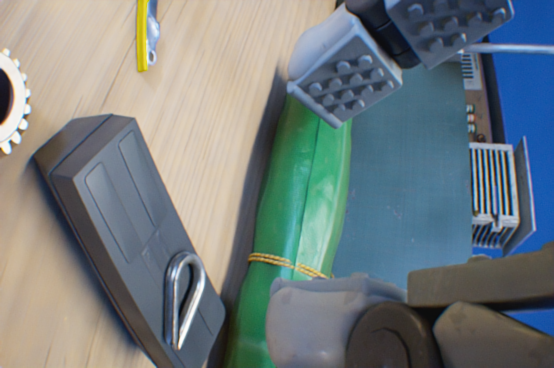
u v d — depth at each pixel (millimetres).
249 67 369
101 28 187
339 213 358
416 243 428
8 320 136
